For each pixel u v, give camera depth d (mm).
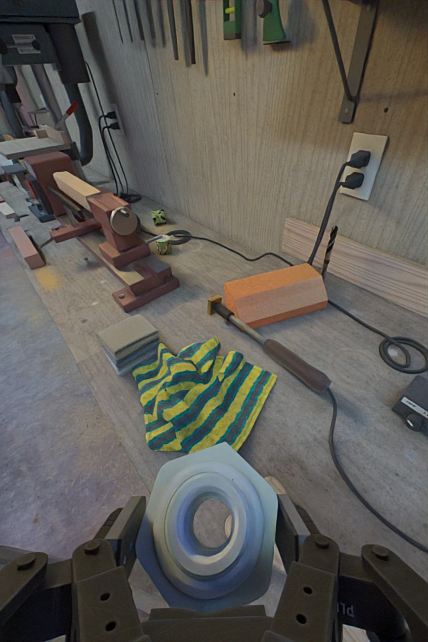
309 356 525
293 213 741
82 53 1059
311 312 615
